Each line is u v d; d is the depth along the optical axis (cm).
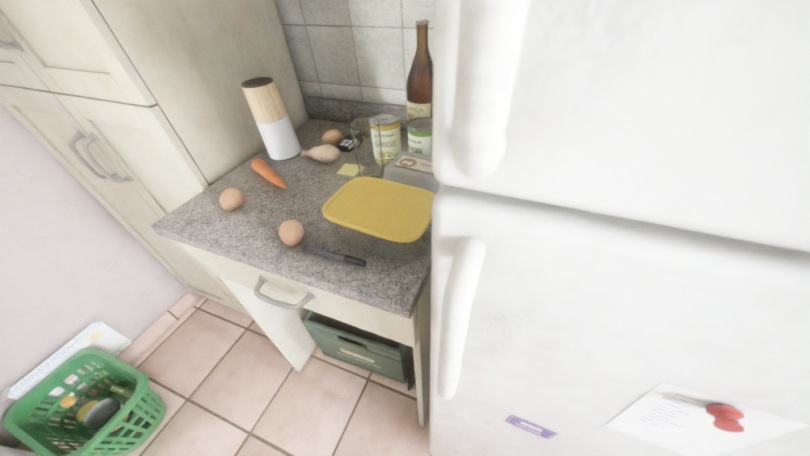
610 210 17.8
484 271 25.6
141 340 133.3
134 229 115.1
